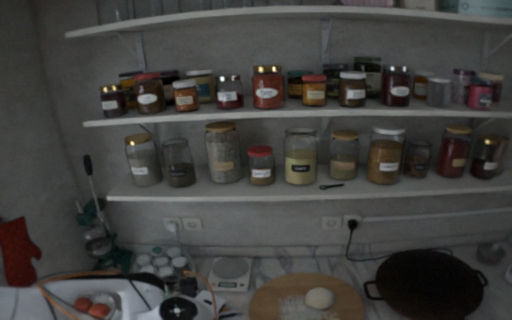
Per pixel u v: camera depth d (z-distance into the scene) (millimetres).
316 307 1031
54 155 1098
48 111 1054
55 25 921
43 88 1013
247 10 692
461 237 1299
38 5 884
